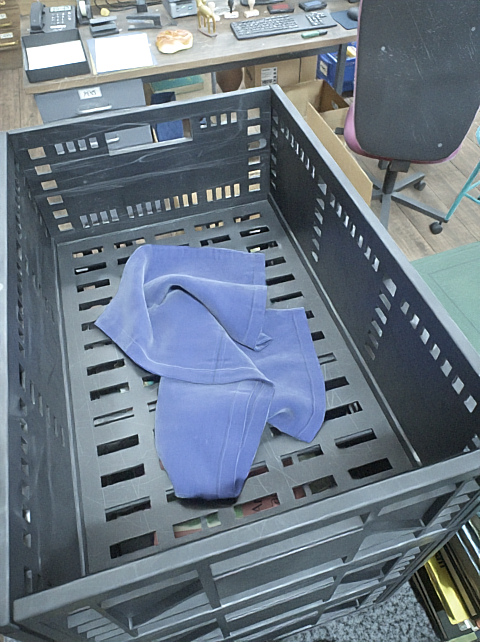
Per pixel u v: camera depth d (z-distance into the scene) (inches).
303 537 13.78
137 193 28.03
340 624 29.17
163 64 76.71
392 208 98.91
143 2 87.37
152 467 20.32
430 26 62.34
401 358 19.04
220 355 22.57
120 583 11.31
